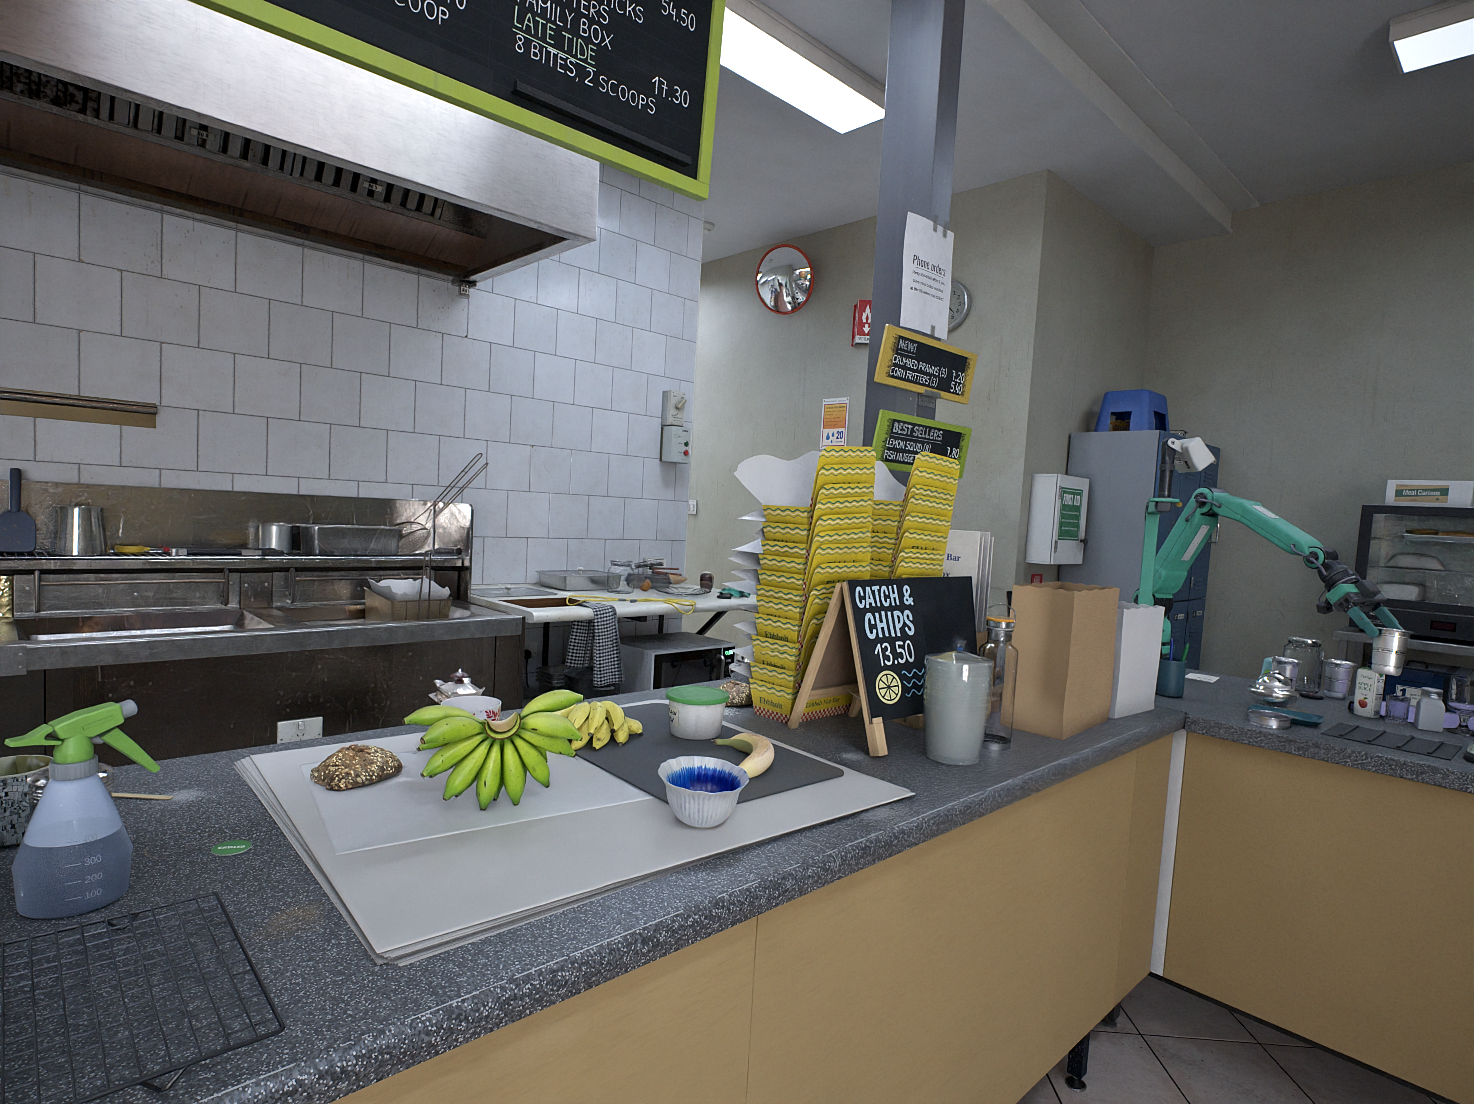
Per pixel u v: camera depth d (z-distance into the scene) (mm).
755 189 4253
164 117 2365
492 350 3339
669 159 1704
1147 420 4005
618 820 1057
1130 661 1832
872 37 2843
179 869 871
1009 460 3955
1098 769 1638
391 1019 644
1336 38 2900
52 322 2382
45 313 2369
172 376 2595
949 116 2195
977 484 4081
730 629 5419
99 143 2338
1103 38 2963
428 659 2500
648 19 1623
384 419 3065
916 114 2201
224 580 2471
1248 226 4419
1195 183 4052
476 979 704
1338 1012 1713
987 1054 1407
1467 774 1540
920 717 1628
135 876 850
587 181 2543
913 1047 1230
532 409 3489
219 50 1852
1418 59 2866
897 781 1299
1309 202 4216
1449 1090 1583
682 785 1097
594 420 3711
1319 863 1736
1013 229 3930
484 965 726
